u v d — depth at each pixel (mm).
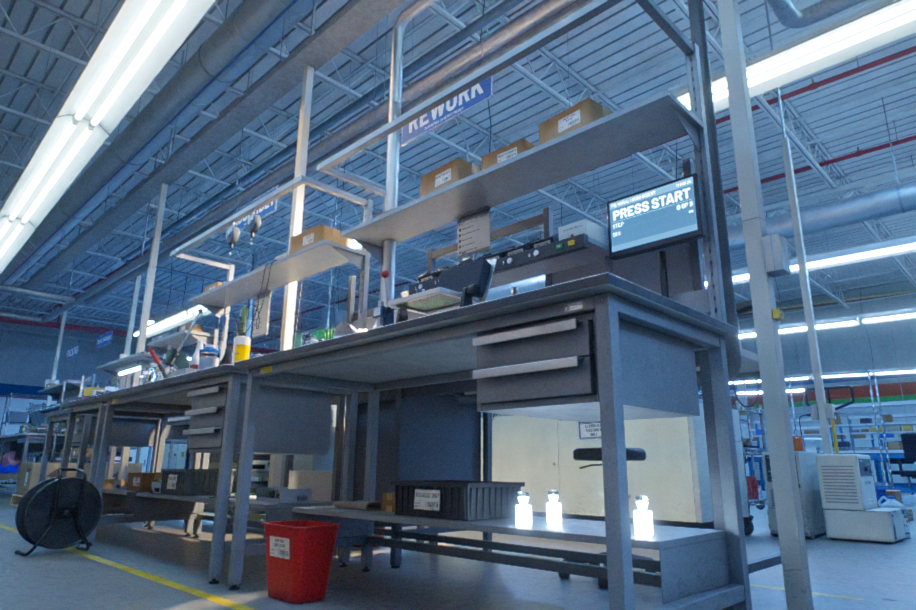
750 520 4488
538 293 1501
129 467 7001
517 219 12798
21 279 15529
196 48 7679
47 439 5329
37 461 10582
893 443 9869
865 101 8679
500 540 4061
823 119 9132
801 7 6924
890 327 16898
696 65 2142
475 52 3858
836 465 4297
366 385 2992
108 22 7239
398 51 3400
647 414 1729
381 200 12021
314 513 2481
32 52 7776
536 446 4877
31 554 3274
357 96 7695
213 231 3842
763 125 9335
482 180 2471
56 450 10444
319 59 4467
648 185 11301
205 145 5678
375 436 2976
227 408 2674
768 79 3703
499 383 1611
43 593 2287
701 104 2103
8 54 7817
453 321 1726
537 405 1534
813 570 2941
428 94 4341
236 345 3163
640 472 4223
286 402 2909
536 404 1536
